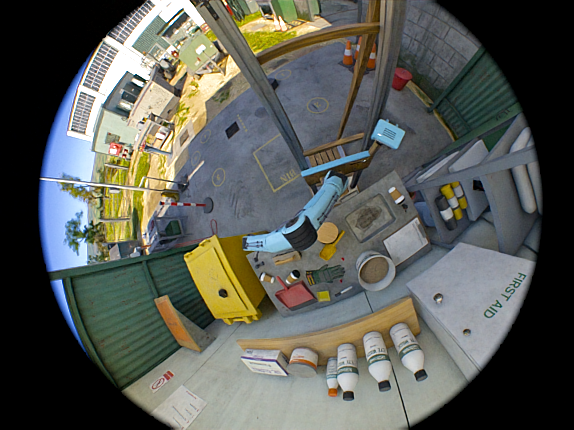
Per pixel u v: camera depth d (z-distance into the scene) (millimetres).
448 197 461
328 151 1317
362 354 301
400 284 558
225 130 2167
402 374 152
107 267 519
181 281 1232
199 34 1373
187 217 2414
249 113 2024
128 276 695
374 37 190
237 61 196
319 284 807
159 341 584
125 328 403
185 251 1513
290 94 1812
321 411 140
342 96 1573
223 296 785
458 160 433
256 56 224
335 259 785
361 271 643
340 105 1585
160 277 1022
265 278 857
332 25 1565
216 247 875
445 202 457
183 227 2463
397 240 671
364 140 636
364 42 222
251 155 1965
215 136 2241
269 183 1858
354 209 722
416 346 167
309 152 725
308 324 675
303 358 313
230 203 2053
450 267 286
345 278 760
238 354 557
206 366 452
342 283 764
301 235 399
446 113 925
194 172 2381
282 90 1857
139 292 722
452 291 210
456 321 130
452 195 441
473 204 395
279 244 449
